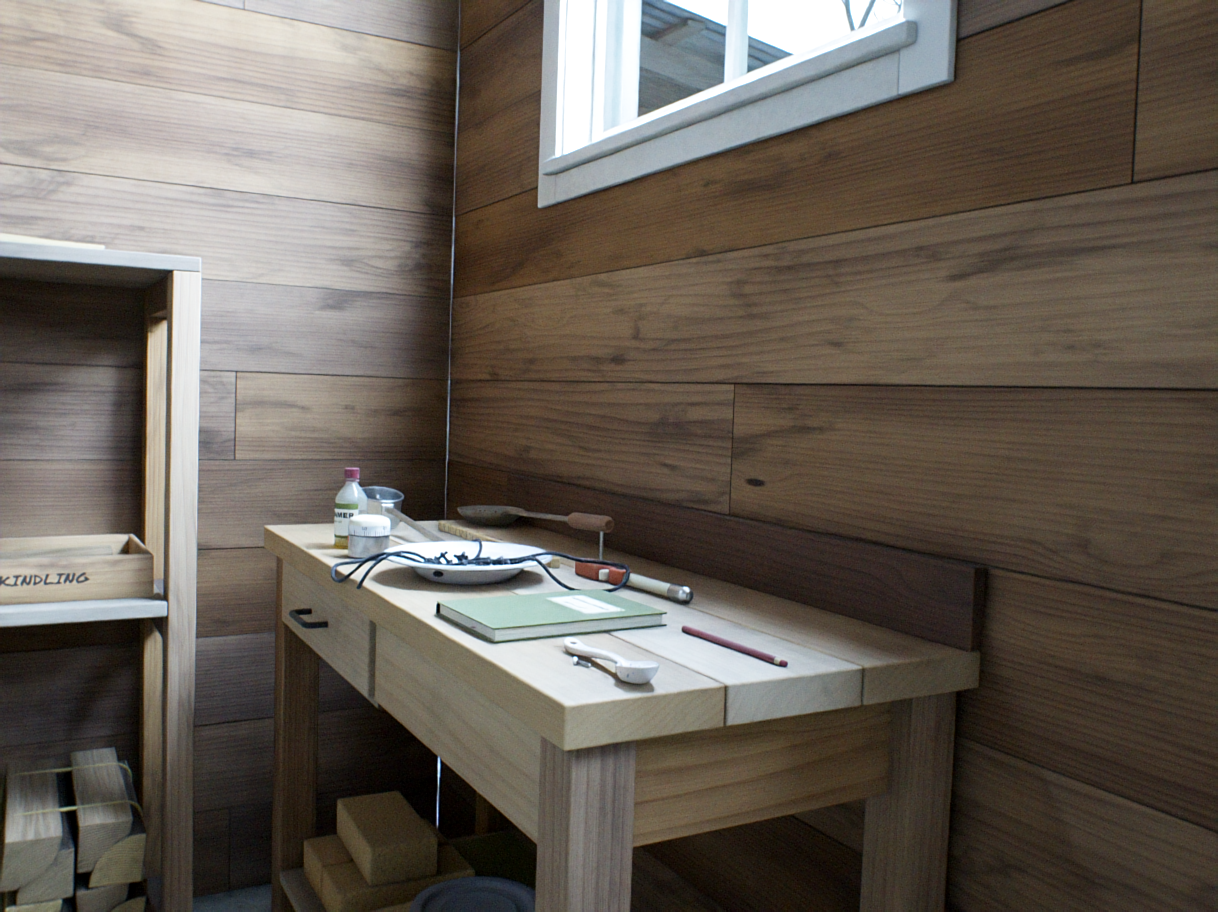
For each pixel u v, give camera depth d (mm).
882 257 1258
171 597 1798
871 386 1277
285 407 2314
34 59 2035
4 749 2084
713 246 1564
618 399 1806
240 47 2221
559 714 885
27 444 2072
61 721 2130
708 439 1573
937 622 1152
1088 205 1017
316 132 2308
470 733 1118
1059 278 1045
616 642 1104
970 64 1145
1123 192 984
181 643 1810
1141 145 971
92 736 2160
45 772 2000
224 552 2270
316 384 2345
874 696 1048
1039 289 1065
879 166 1266
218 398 2244
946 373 1171
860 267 1291
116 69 2107
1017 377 1088
